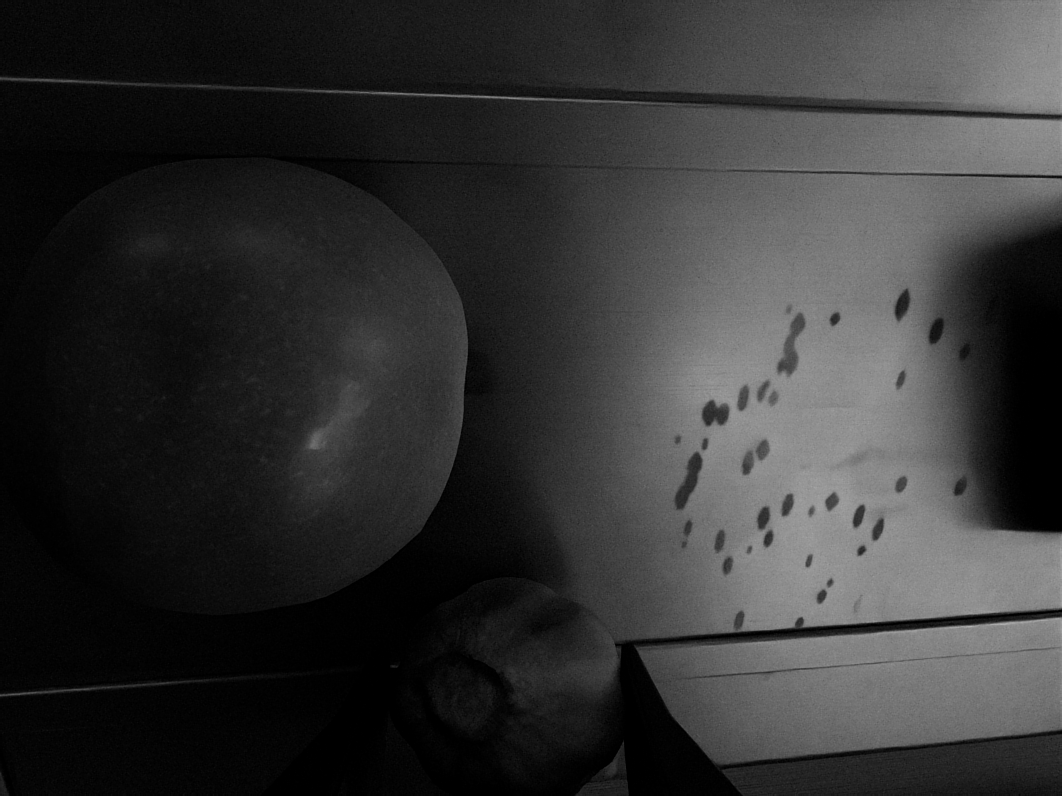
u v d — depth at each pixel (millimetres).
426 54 161
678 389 203
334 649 222
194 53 155
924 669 263
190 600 124
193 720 225
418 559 213
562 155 171
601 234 183
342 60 159
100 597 203
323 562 125
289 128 160
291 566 122
